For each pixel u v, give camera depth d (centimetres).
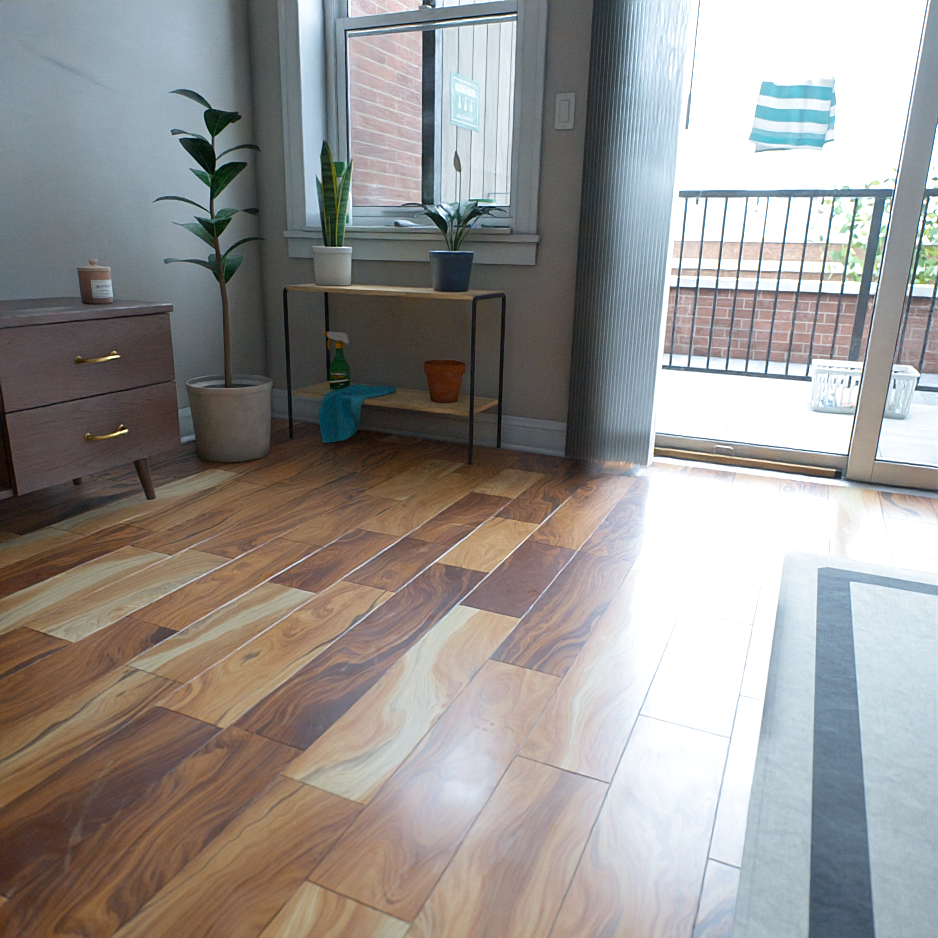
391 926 88.4
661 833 103.4
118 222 257.3
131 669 139.8
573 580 181.2
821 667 145.0
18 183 223.9
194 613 161.2
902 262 239.2
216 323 306.0
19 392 181.4
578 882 95.1
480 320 289.9
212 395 261.0
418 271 295.5
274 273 323.6
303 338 325.9
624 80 239.5
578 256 259.1
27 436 184.8
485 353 292.5
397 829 103.1
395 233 292.3
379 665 142.9
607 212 252.3
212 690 133.9
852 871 97.4
